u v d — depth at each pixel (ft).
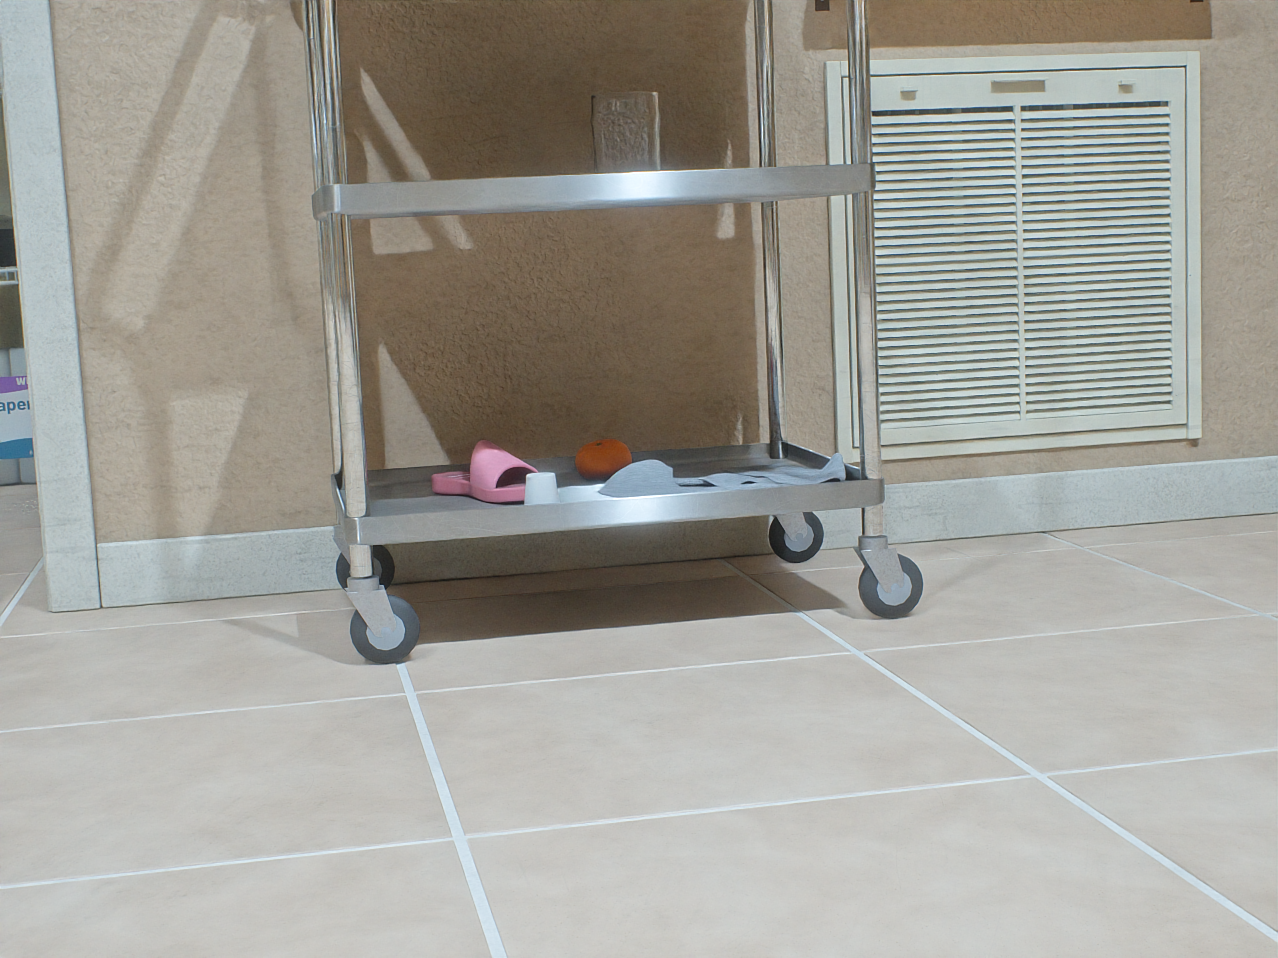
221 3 7.754
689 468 7.968
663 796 4.949
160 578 7.955
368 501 6.560
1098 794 4.798
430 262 8.060
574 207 7.172
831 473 7.291
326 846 4.664
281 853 4.626
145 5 7.695
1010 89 8.448
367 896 4.294
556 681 6.274
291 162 7.890
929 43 8.388
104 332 7.822
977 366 8.589
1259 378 8.920
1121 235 8.677
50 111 7.625
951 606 7.190
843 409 8.474
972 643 6.553
